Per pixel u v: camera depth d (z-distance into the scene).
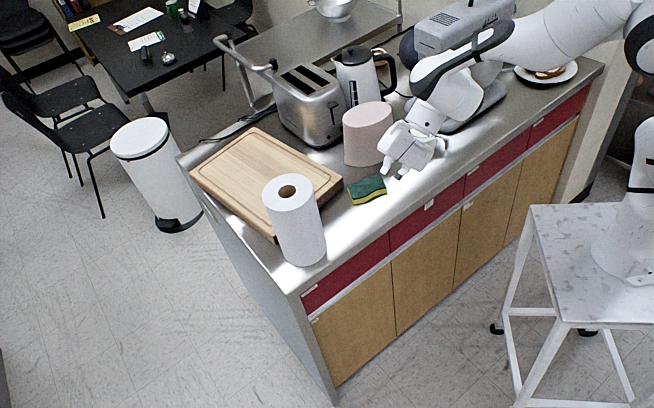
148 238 2.598
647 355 1.741
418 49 1.330
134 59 2.550
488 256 1.994
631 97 1.968
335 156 1.453
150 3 3.104
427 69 0.946
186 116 3.408
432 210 1.411
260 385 1.903
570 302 1.080
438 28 1.247
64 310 2.339
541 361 1.235
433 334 1.935
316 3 2.222
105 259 2.539
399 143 1.066
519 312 1.731
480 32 0.870
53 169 3.216
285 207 1.018
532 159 1.686
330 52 2.013
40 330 2.277
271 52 2.110
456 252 1.739
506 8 1.319
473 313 1.970
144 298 2.311
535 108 1.458
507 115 1.456
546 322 1.890
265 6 3.530
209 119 3.331
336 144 1.494
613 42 1.505
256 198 1.319
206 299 2.246
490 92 1.498
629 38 0.697
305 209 1.031
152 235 2.610
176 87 3.732
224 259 2.403
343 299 1.374
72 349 2.171
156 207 2.498
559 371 1.750
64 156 2.994
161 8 3.009
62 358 2.146
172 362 2.040
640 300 1.057
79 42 4.061
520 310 1.736
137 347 2.122
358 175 1.377
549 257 1.172
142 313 2.249
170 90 3.714
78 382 2.047
